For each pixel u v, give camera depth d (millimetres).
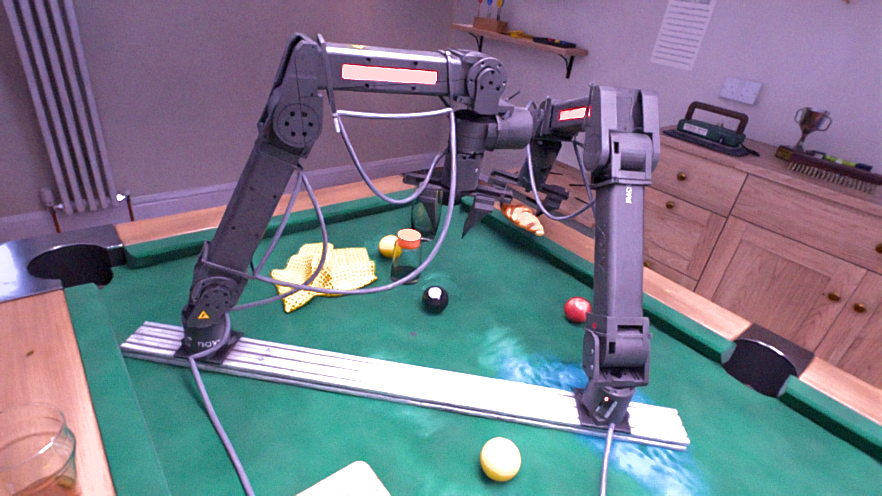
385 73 585
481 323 873
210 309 643
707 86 2145
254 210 609
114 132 2295
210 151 2617
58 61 1947
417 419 668
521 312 917
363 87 583
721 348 828
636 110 678
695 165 1863
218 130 2594
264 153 579
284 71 603
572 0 2549
